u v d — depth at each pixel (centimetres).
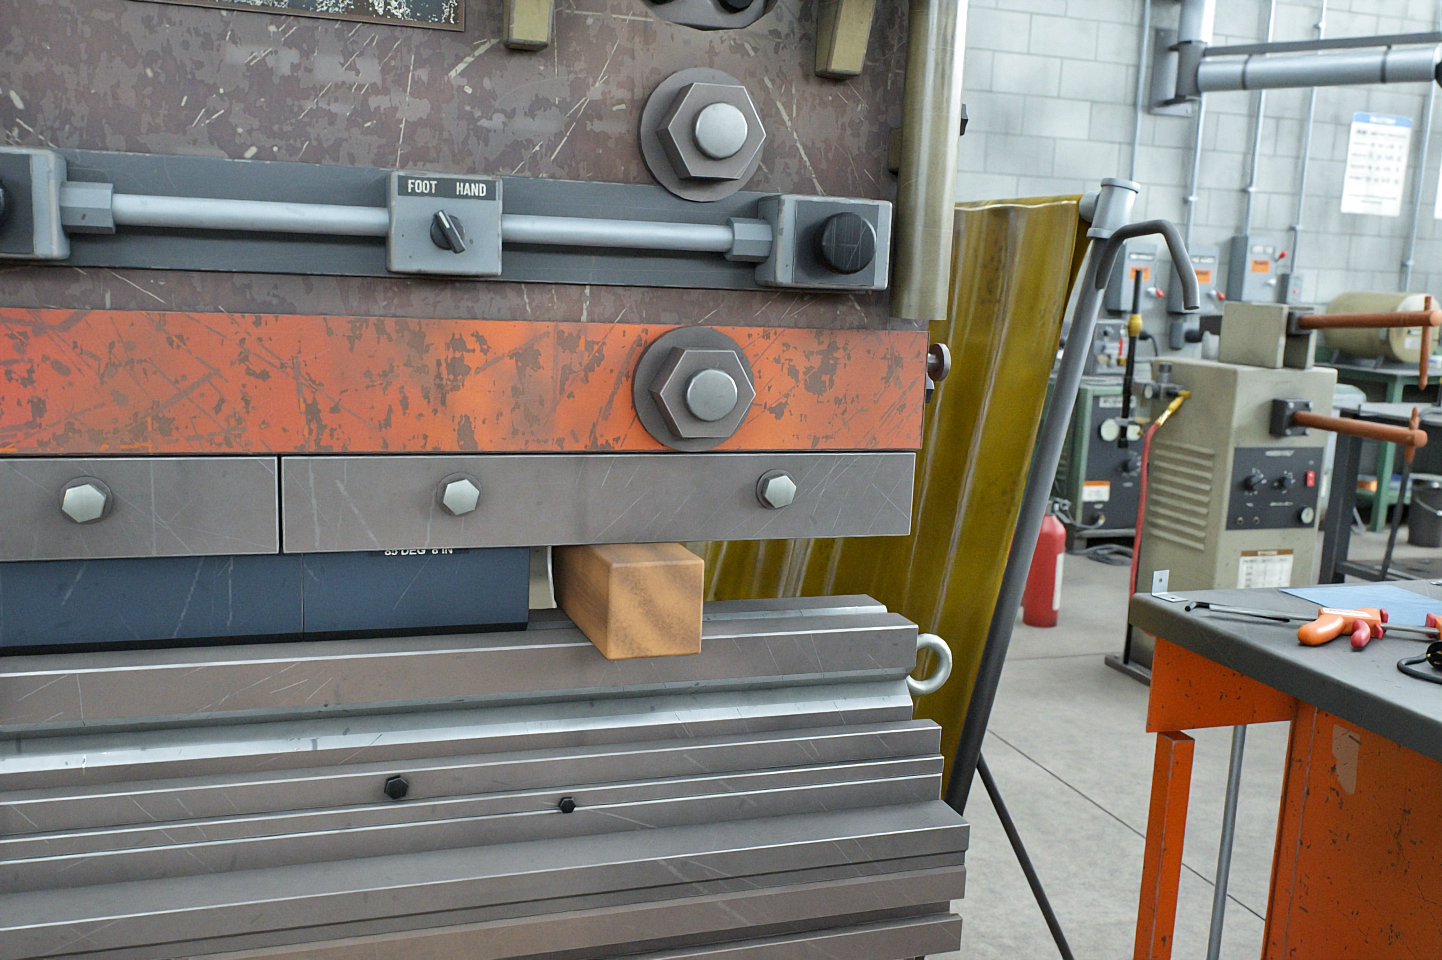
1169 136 701.4
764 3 117.9
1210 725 194.0
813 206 113.0
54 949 99.7
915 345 125.5
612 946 117.5
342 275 107.9
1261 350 393.6
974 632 197.2
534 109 110.7
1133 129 693.7
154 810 107.0
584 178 113.1
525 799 116.0
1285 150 726.3
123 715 107.4
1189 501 408.1
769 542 282.5
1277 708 197.4
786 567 275.7
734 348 118.6
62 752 107.3
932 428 221.7
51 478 104.1
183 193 102.9
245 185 104.2
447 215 102.0
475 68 108.6
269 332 106.9
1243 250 717.1
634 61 112.6
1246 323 399.6
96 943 100.6
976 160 668.4
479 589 119.8
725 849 116.7
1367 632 164.6
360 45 105.5
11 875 103.4
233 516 109.0
